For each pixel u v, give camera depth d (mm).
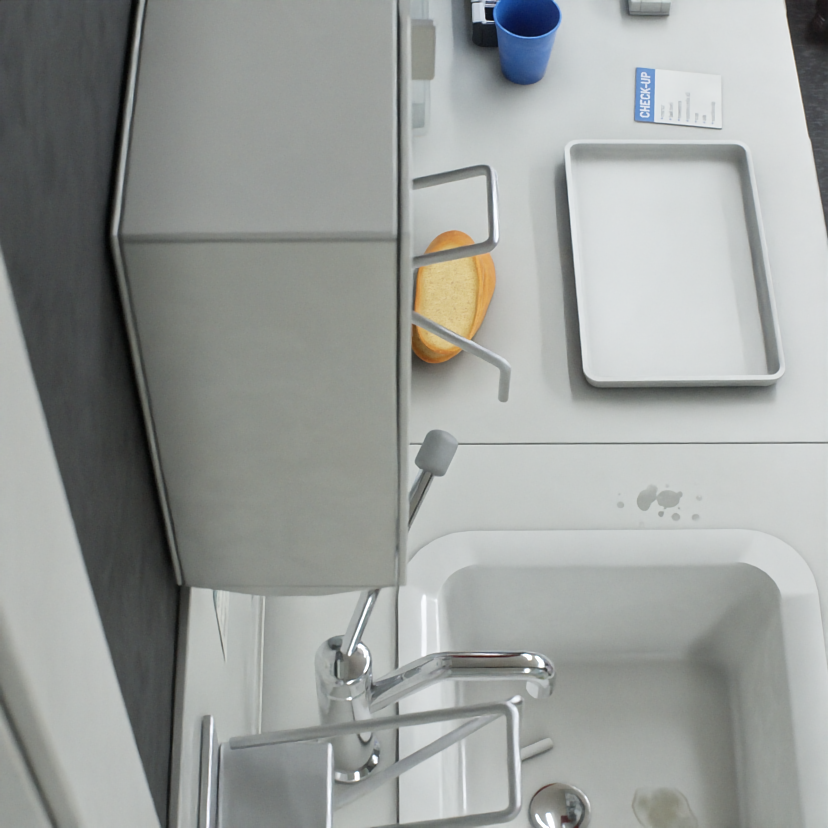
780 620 1640
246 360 857
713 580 1684
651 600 1705
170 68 835
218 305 823
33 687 570
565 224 1877
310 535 987
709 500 1707
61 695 618
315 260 798
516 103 1964
